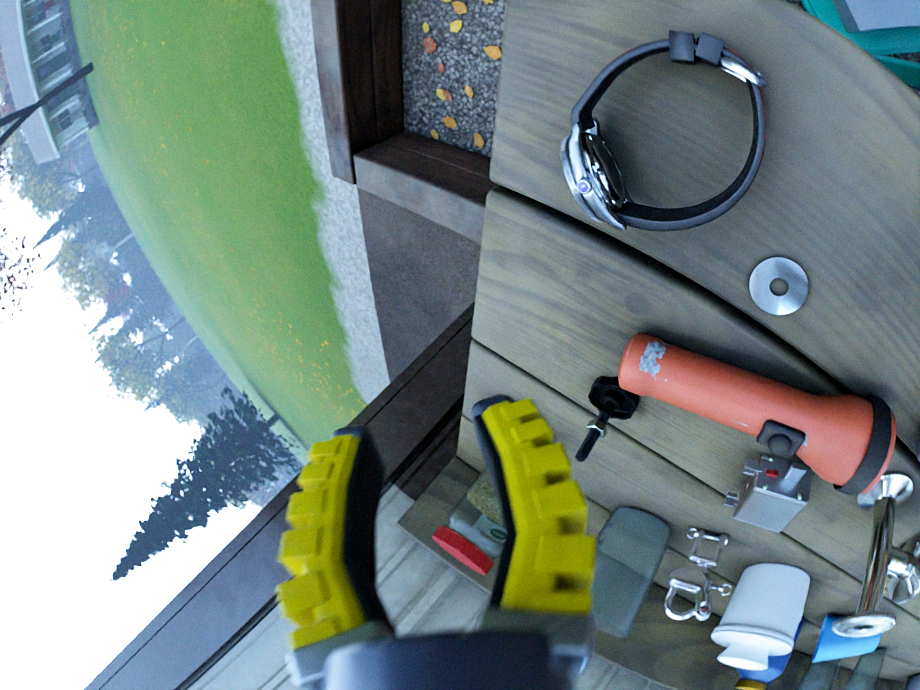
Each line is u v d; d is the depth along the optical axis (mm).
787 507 164
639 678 362
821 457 118
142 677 271
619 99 137
